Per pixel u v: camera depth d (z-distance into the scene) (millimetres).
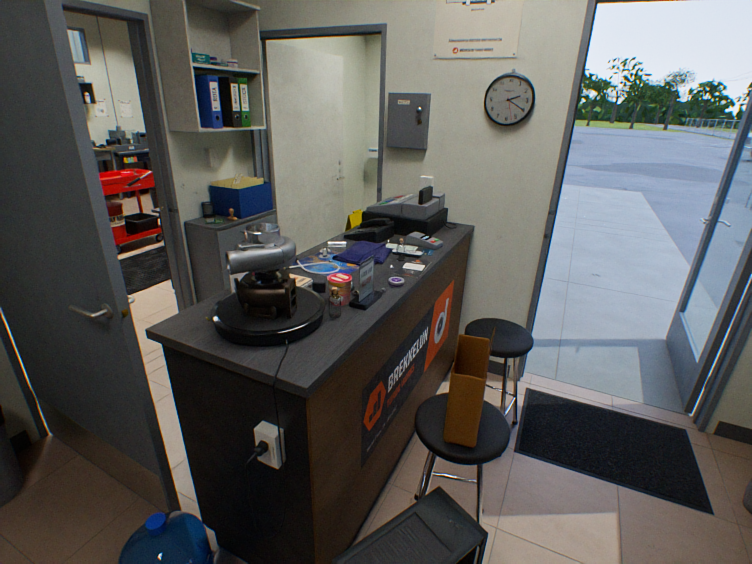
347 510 1471
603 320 3507
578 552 1634
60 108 1074
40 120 1140
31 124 1170
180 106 2302
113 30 6987
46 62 1035
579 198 8531
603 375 2766
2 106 1215
